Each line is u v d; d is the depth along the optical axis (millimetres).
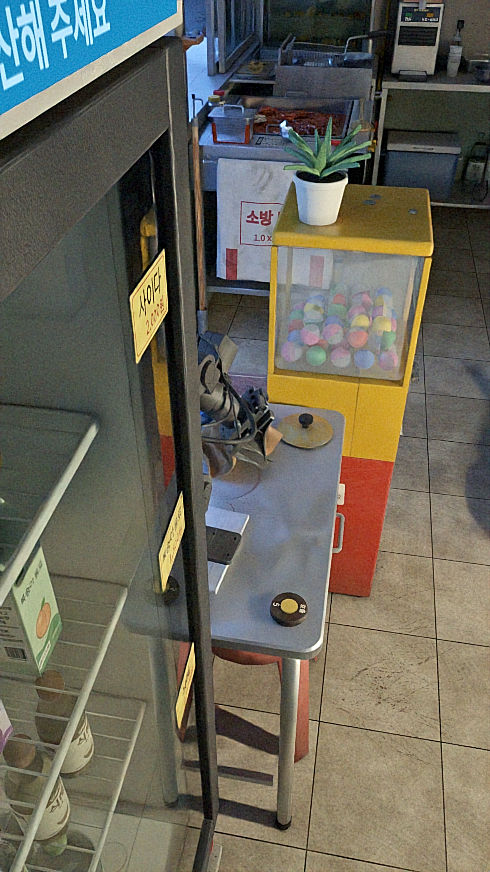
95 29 354
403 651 1895
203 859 1204
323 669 1851
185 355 636
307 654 1079
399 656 1882
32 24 291
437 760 1660
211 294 3495
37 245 319
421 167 4068
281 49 3229
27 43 288
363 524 1828
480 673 1842
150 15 435
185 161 559
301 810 1570
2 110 275
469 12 3904
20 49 283
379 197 1520
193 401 689
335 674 1840
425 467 2490
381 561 2146
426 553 2171
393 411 1587
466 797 1592
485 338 3193
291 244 1383
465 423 2692
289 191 1558
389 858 1493
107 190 399
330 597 2038
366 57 3733
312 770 1641
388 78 3836
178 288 592
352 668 1854
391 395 1561
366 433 1640
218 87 3157
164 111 488
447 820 1553
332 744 1690
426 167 4063
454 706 1768
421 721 1737
